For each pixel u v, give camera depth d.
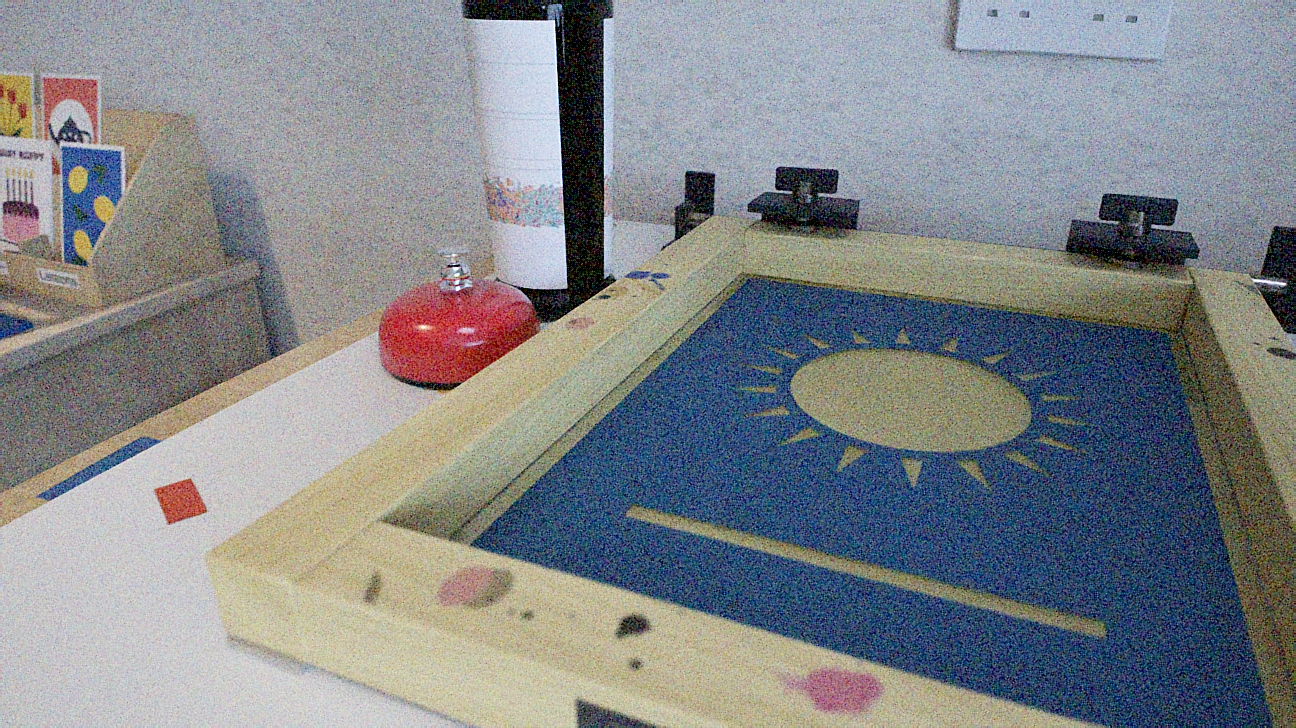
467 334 0.417
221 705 0.241
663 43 0.740
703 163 0.768
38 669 0.252
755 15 0.701
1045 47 0.620
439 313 0.421
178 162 0.914
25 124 1.007
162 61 0.978
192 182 0.935
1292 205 0.602
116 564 0.299
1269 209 0.609
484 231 0.893
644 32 0.743
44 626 0.269
